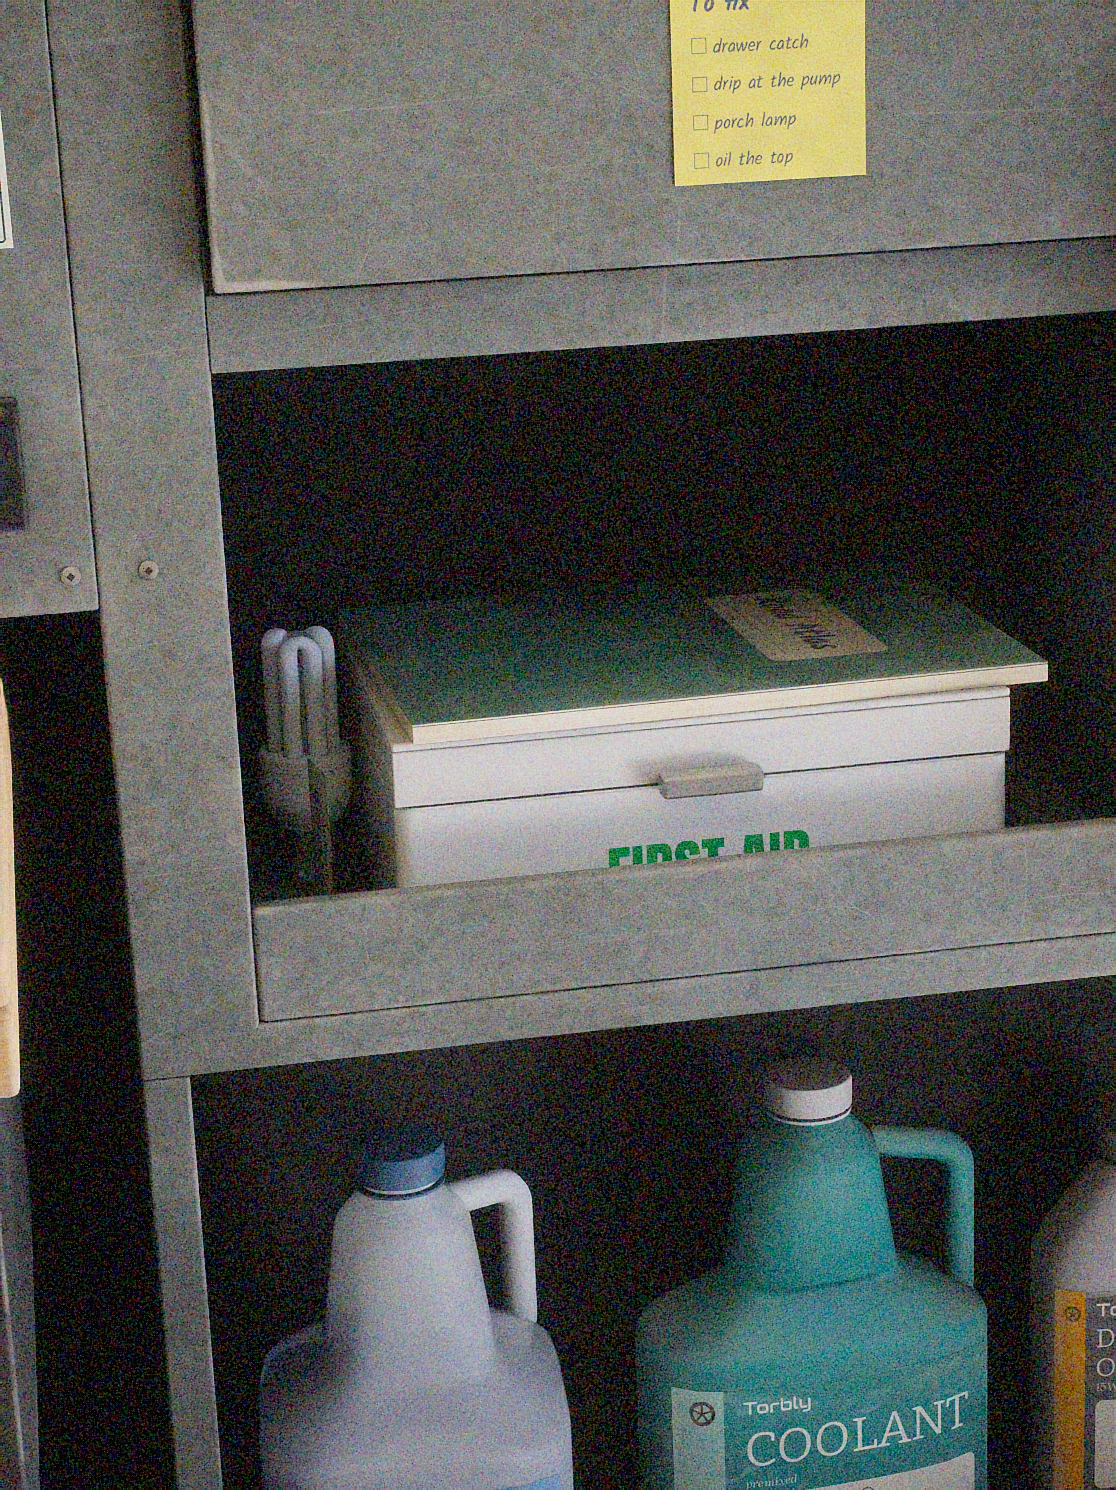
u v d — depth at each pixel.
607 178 1.129
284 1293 1.547
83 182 1.105
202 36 1.087
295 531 1.433
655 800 1.255
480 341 1.150
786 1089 1.450
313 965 1.210
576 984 1.235
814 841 1.275
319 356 1.140
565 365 1.435
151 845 1.183
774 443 1.466
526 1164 1.552
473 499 1.445
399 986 1.220
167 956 1.197
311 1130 1.524
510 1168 1.551
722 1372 1.454
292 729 1.341
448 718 1.228
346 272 1.121
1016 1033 1.584
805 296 1.169
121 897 1.370
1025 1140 1.604
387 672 1.301
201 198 1.380
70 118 1.098
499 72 1.111
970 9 1.137
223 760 1.178
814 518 1.481
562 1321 1.582
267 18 1.089
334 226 1.115
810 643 1.320
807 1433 1.469
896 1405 1.478
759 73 1.128
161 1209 1.228
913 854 1.247
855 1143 1.459
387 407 1.425
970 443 1.485
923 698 1.265
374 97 1.105
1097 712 1.414
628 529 1.465
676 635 1.342
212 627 1.162
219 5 1.085
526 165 1.122
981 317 1.185
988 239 1.164
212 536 1.152
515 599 1.418
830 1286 1.474
